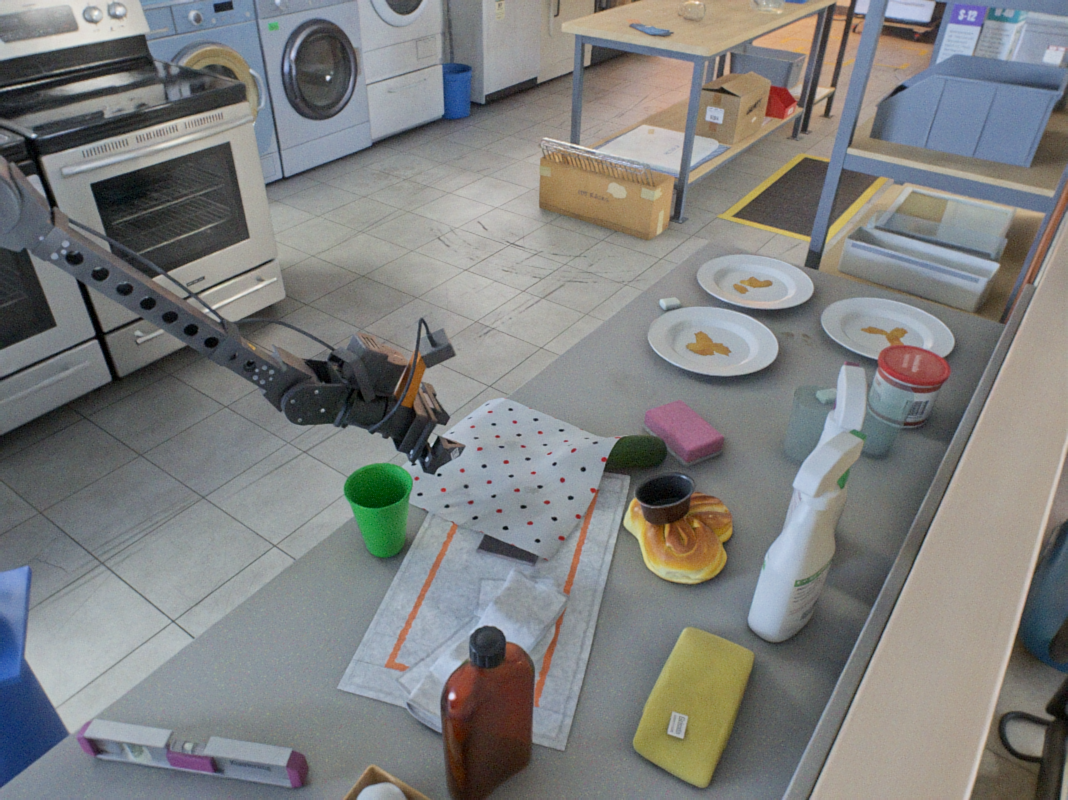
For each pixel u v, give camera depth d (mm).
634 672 887
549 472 1134
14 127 2361
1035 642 881
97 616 2055
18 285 2722
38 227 733
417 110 5147
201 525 2322
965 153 1668
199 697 855
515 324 3262
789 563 851
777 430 1242
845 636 930
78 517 2341
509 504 1084
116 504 2387
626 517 1068
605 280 3583
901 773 427
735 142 4494
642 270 3667
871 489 1135
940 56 1922
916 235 1911
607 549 1033
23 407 2577
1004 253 2028
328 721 834
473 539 1043
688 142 3874
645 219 3878
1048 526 1102
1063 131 1812
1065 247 961
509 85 5812
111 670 1927
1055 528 977
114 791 772
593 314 3337
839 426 877
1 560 2204
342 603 959
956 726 450
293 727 828
